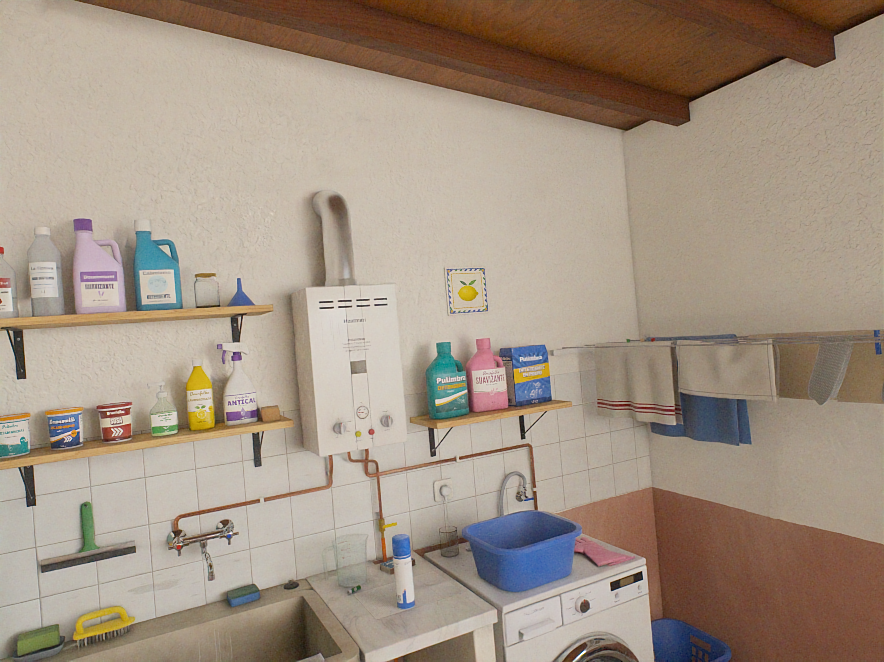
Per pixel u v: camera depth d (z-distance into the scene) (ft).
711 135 8.158
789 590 7.619
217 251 6.692
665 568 9.431
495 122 8.497
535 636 5.933
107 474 6.103
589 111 8.906
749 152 7.684
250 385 6.411
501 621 5.920
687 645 8.802
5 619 5.664
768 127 7.437
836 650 7.144
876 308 6.502
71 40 6.133
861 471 6.755
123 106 6.325
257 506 6.764
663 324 9.124
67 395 5.975
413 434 7.690
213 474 6.566
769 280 7.565
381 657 5.224
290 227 7.082
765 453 7.780
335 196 6.893
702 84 8.019
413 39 6.472
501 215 8.471
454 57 6.700
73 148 6.097
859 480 6.780
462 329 8.094
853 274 6.684
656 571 9.522
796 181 7.175
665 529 9.375
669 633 9.004
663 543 9.431
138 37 6.422
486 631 5.830
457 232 8.128
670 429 8.464
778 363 6.235
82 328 6.061
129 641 5.746
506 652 5.888
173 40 6.582
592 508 8.984
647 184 9.210
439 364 7.304
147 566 6.231
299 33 6.778
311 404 6.525
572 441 8.868
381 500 7.449
